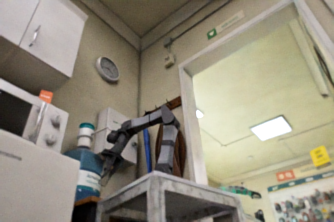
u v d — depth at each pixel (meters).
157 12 2.700
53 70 1.464
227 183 6.654
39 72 1.472
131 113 2.380
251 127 4.613
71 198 0.911
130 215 1.068
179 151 1.872
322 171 5.369
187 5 2.627
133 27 2.838
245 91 3.812
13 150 0.818
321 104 4.153
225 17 2.256
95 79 2.168
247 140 5.039
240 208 1.007
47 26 1.536
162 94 2.357
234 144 5.154
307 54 3.226
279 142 5.157
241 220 0.971
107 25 2.669
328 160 4.649
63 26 1.650
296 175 5.649
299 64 3.399
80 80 2.019
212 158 5.645
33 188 0.820
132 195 0.856
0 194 0.739
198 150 1.903
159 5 2.636
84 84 2.037
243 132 4.782
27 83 1.542
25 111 1.039
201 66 2.315
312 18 1.654
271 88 3.779
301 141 5.158
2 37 1.271
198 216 1.132
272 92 3.855
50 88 1.586
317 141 5.184
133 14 2.708
